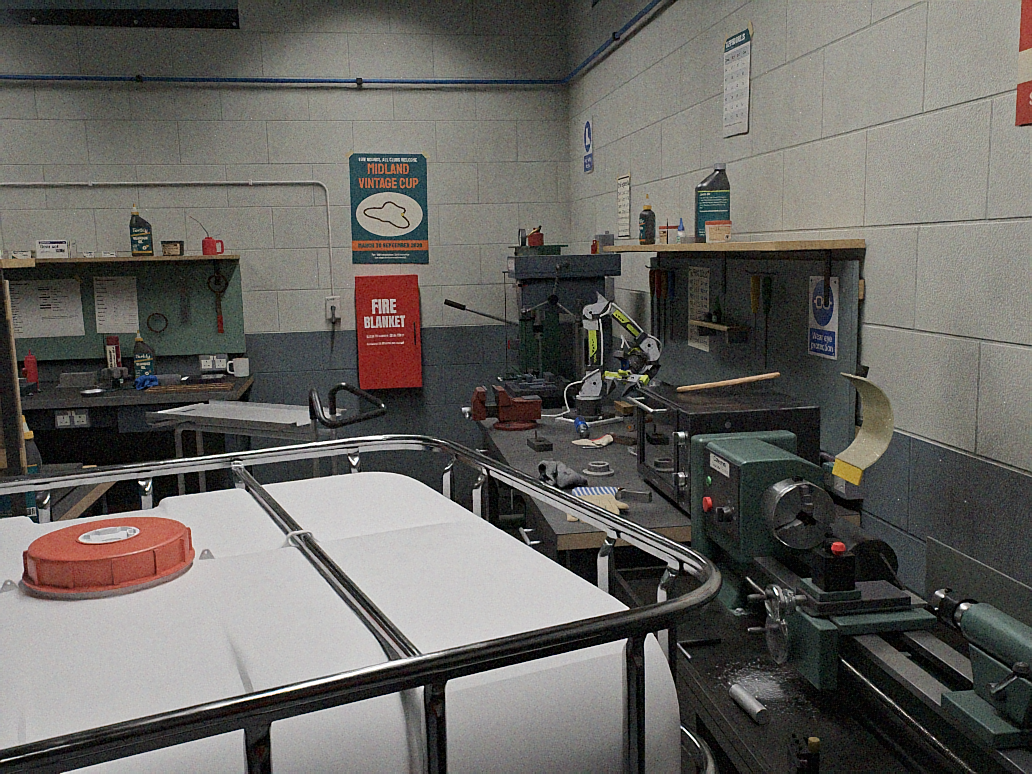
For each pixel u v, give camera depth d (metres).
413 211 5.336
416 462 5.534
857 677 1.480
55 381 5.172
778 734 1.488
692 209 3.442
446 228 5.380
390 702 0.935
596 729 1.004
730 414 2.261
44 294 5.069
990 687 1.225
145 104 5.056
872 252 2.238
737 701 1.575
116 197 5.095
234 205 5.190
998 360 1.813
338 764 0.892
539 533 2.538
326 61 5.164
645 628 0.976
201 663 0.977
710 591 1.023
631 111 4.159
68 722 0.879
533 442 3.125
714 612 1.979
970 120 1.866
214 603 1.113
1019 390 1.759
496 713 0.965
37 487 1.646
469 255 5.420
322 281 5.315
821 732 1.492
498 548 1.292
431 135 5.299
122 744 0.757
